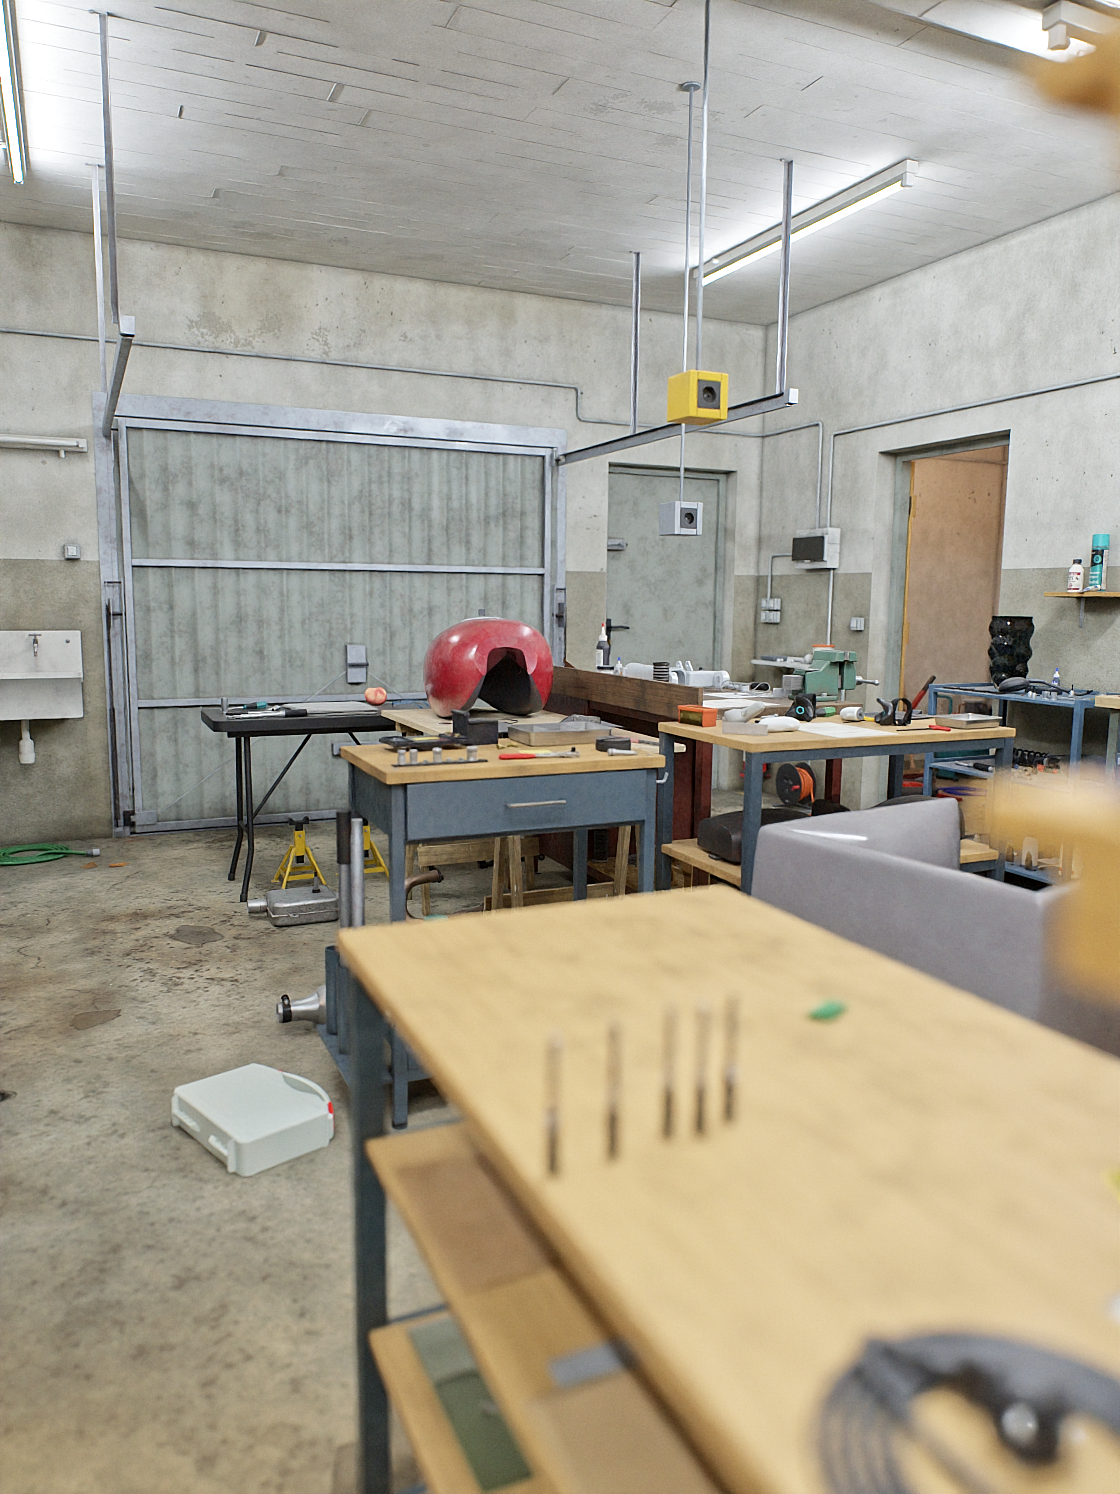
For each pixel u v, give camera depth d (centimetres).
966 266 510.4
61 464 507.8
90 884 451.1
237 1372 168.5
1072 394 460.3
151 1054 285.1
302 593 562.8
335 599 570.5
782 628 657.1
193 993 329.1
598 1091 82.9
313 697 568.5
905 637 594.8
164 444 525.8
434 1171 115.5
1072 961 31.4
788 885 229.5
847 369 591.3
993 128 378.6
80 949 368.5
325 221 481.2
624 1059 88.8
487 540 601.5
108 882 454.6
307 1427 157.5
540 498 611.4
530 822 249.2
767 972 109.9
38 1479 147.5
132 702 531.6
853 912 214.7
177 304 519.5
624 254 523.2
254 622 554.7
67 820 529.3
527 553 612.4
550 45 325.4
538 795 249.1
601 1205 67.3
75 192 448.5
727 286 574.6
